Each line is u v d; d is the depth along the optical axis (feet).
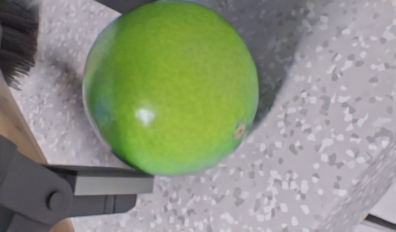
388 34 0.448
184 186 0.541
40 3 0.833
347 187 0.433
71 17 0.765
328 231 0.474
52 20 0.796
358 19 0.470
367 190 0.475
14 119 0.576
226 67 0.396
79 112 0.688
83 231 0.617
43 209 0.355
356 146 0.437
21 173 0.336
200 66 0.384
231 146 0.431
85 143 0.662
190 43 0.388
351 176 0.433
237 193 0.498
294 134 0.477
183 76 0.380
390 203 1.321
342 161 0.441
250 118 0.435
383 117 0.430
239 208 0.492
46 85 0.755
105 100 0.403
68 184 0.375
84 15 0.746
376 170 0.453
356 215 0.507
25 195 0.340
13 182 0.330
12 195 0.330
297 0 0.519
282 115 0.491
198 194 0.526
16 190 0.333
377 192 0.505
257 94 0.439
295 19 0.514
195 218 0.520
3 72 0.791
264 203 0.476
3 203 0.324
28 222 0.363
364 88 0.448
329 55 0.478
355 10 0.475
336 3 0.489
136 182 0.455
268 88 0.510
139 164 0.430
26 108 0.771
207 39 0.395
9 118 0.573
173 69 0.380
